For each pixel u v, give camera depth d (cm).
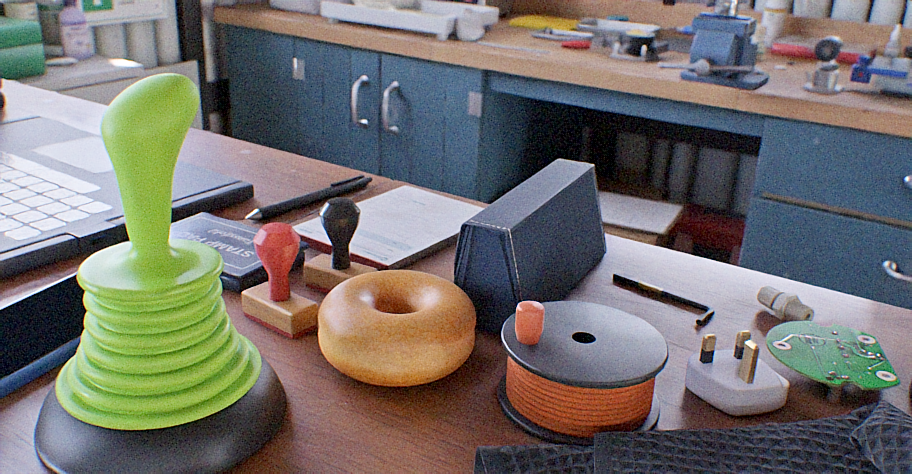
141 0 212.1
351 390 47.8
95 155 79.6
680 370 51.6
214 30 237.1
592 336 46.8
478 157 199.9
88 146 82.0
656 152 243.2
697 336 55.7
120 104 37.8
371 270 58.4
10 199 68.4
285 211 72.3
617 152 250.5
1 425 43.5
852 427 44.0
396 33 204.5
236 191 73.3
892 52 197.2
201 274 40.5
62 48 183.1
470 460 42.5
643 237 187.1
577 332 47.0
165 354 40.2
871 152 154.7
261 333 53.3
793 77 174.8
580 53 191.1
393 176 214.5
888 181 154.7
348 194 77.7
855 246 161.0
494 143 204.6
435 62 197.7
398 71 204.0
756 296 61.8
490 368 50.6
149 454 39.2
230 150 88.2
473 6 219.4
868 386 48.2
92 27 207.1
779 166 163.8
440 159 205.1
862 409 45.0
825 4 210.9
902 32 199.6
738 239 213.6
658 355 45.1
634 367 43.8
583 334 47.1
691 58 158.7
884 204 156.2
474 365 50.9
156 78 38.6
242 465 41.4
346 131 218.2
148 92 37.9
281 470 41.2
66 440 39.8
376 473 41.3
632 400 44.0
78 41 183.6
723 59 155.8
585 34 209.9
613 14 234.2
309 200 74.1
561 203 59.5
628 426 44.6
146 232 39.9
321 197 75.2
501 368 50.7
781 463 41.6
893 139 152.2
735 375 48.0
